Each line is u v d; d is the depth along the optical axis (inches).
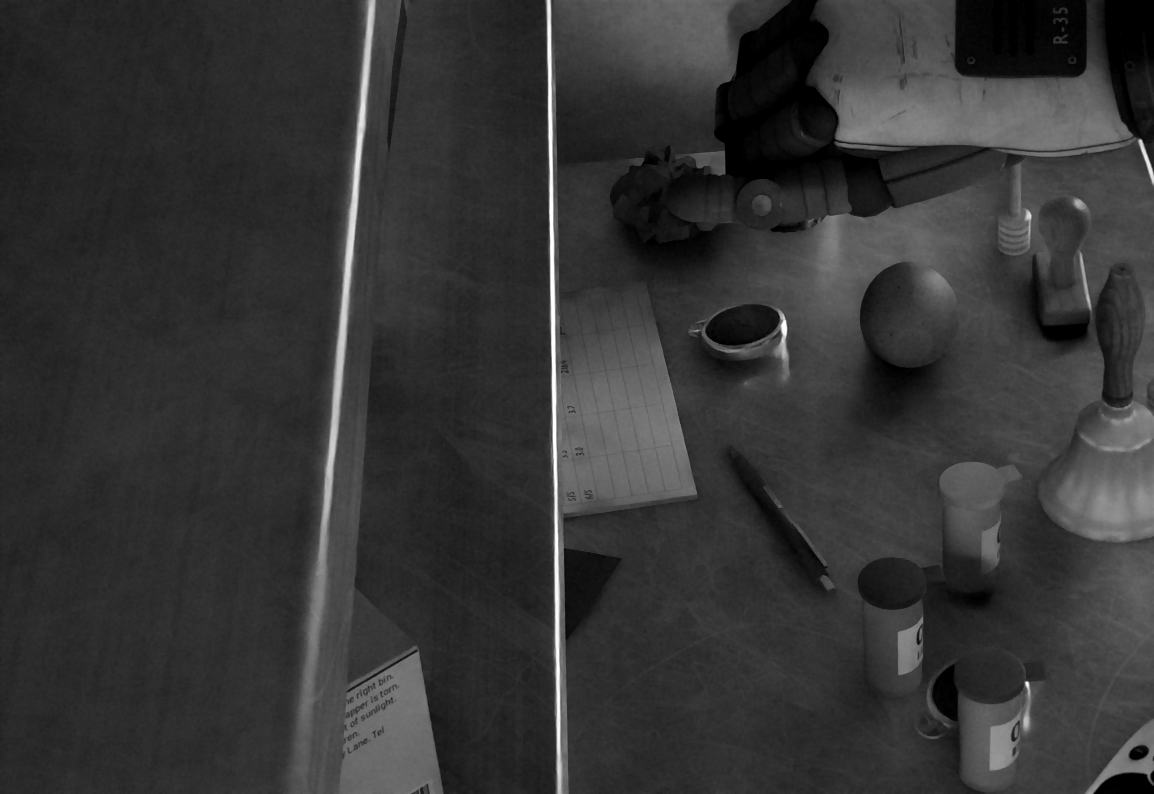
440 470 32.60
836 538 57.47
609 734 53.54
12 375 12.82
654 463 59.77
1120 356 54.73
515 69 39.76
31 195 14.05
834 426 60.43
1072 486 56.88
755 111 33.45
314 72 14.76
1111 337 54.39
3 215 13.93
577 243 67.01
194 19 15.35
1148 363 61.13
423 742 27.04
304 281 13.20
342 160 14.04
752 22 72.69
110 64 15.04
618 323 63.98
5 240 13.74
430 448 32.96
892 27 32.08
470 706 29.37
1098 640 54.30
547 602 30.57
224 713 10.87
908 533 57.38
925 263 64.96
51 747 10.82
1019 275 64.21
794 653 54.84
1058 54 31.66
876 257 65.34
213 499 11.95
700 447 60.30
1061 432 59.51
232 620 11.31
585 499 59.03
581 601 56.51
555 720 29.09
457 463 32.68
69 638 11.32
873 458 59.43
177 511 11.91
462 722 29.19
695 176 32.68
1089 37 31.77
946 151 32.11
